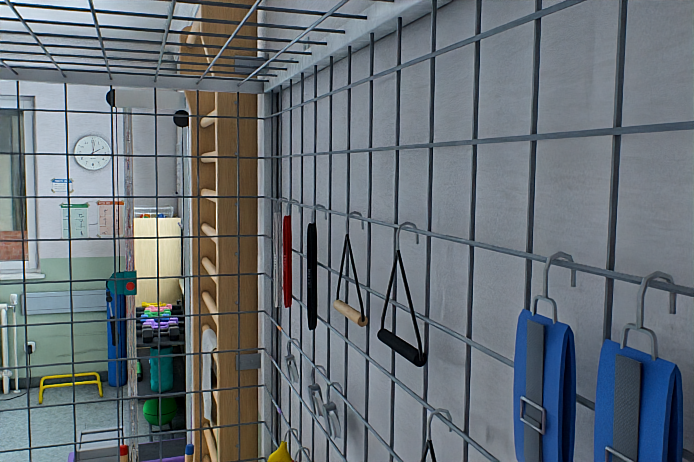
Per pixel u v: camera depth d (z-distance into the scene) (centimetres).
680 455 39.0
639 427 40.3
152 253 502.9
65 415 474.0
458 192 73.7
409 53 86.1
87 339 543.3
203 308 267.4
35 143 526.0
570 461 48.9
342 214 102.6
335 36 104.4
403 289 89.4
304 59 123.5
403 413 90.2
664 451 38.6
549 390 49.0
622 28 44.2
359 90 105.4
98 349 546.9
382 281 97.0
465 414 66.3
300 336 133.2
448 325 76.7
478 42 62.8
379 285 98.3
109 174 537.2
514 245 63.0
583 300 53.4
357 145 106.8
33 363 531.6
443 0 73.0
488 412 68.3
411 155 86.1
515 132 62.5
